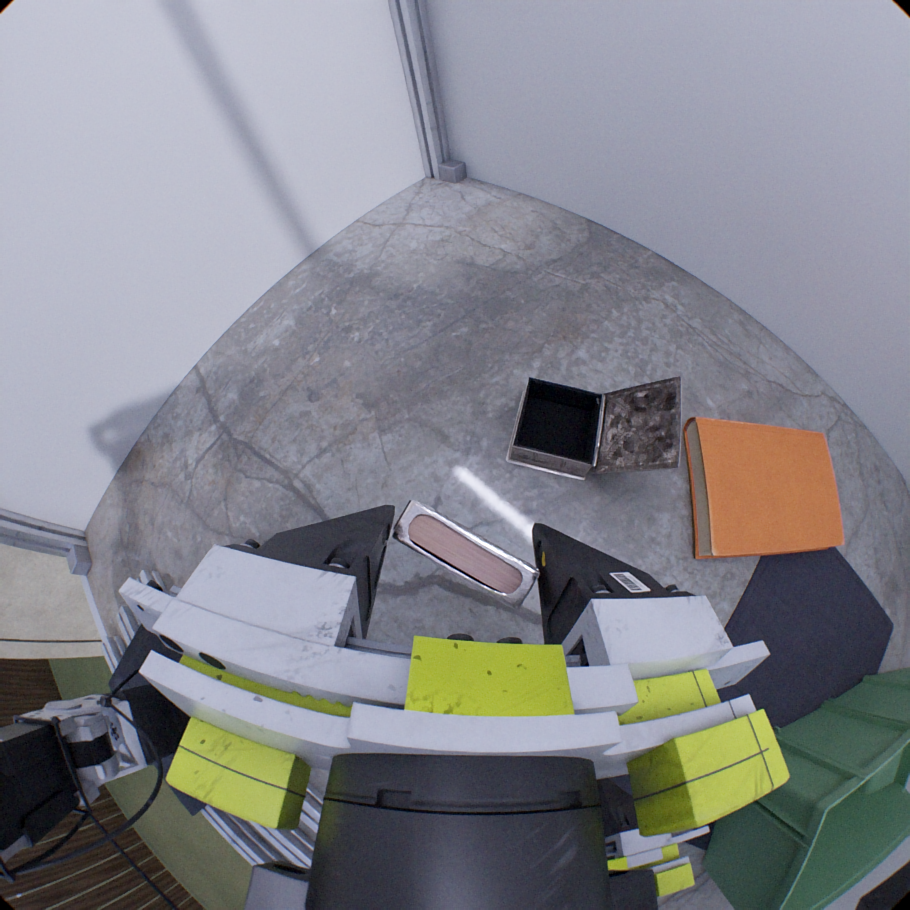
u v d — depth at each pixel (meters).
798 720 0.184
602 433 0.302
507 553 0.124
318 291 0.464
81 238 0.195
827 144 0.111
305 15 0.173
